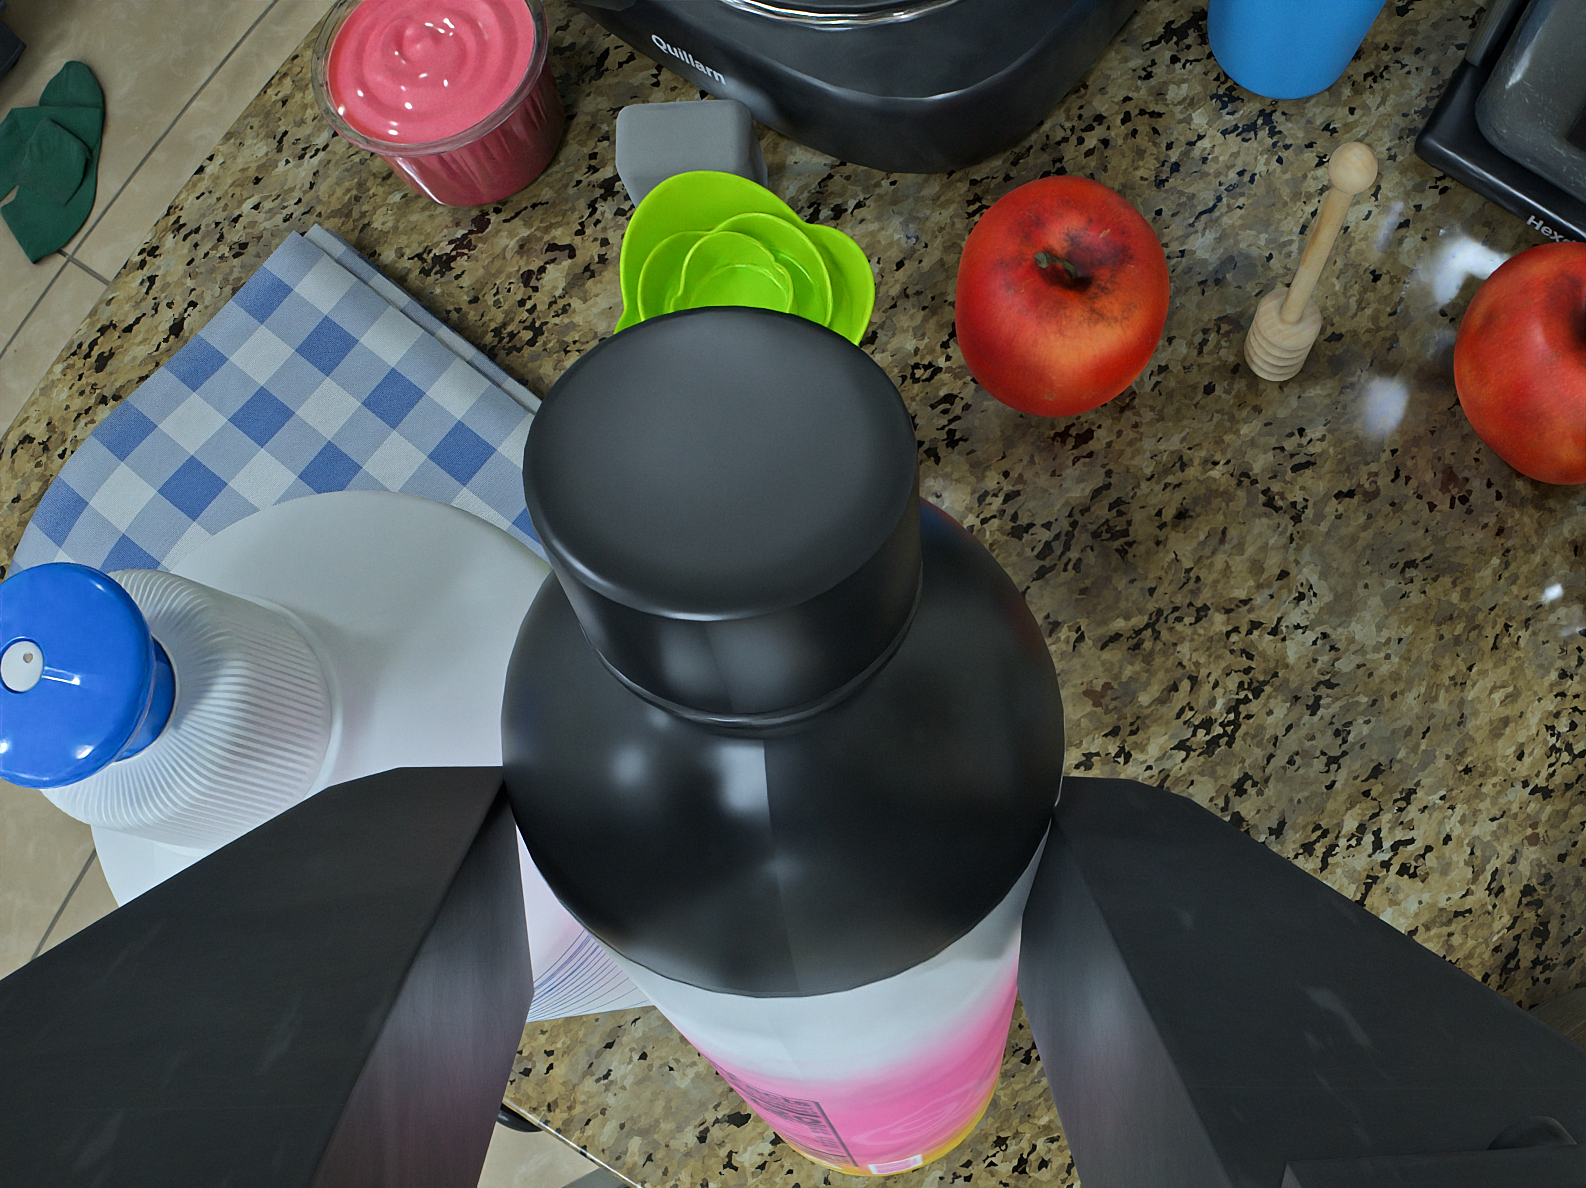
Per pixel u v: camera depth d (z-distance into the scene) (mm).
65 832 1204
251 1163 63
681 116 350
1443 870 403
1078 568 395
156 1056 70
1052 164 399
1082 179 348
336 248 363
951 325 394
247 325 355
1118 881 109
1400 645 405
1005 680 108
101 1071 68
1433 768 404
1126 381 365
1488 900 405
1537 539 411
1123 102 402
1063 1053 117
